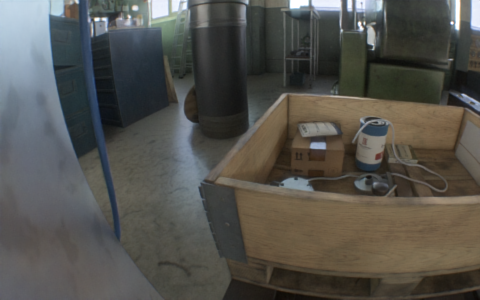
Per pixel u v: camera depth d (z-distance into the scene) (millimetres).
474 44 3183
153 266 568
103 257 85
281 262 378
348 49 1262
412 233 287
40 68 62
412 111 771
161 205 880
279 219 333
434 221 270
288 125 914
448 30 958
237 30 1399
